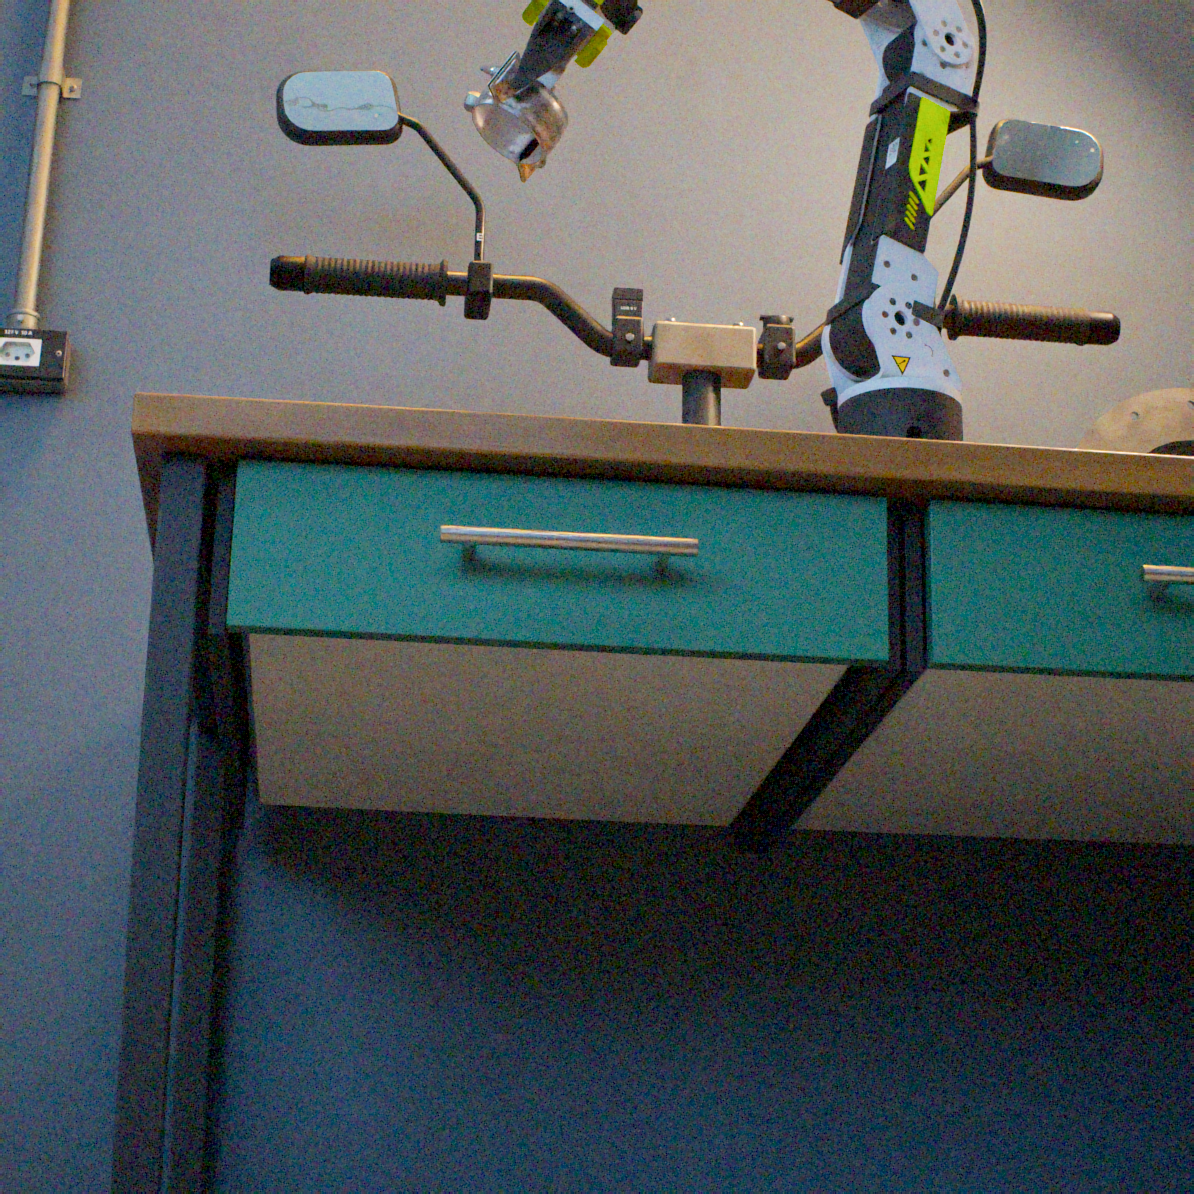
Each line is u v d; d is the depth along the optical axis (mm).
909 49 1988
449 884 2291
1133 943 2341
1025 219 2562
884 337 1872
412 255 2477
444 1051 2245
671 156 2541
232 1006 2237
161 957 1577
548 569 1680
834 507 1715
